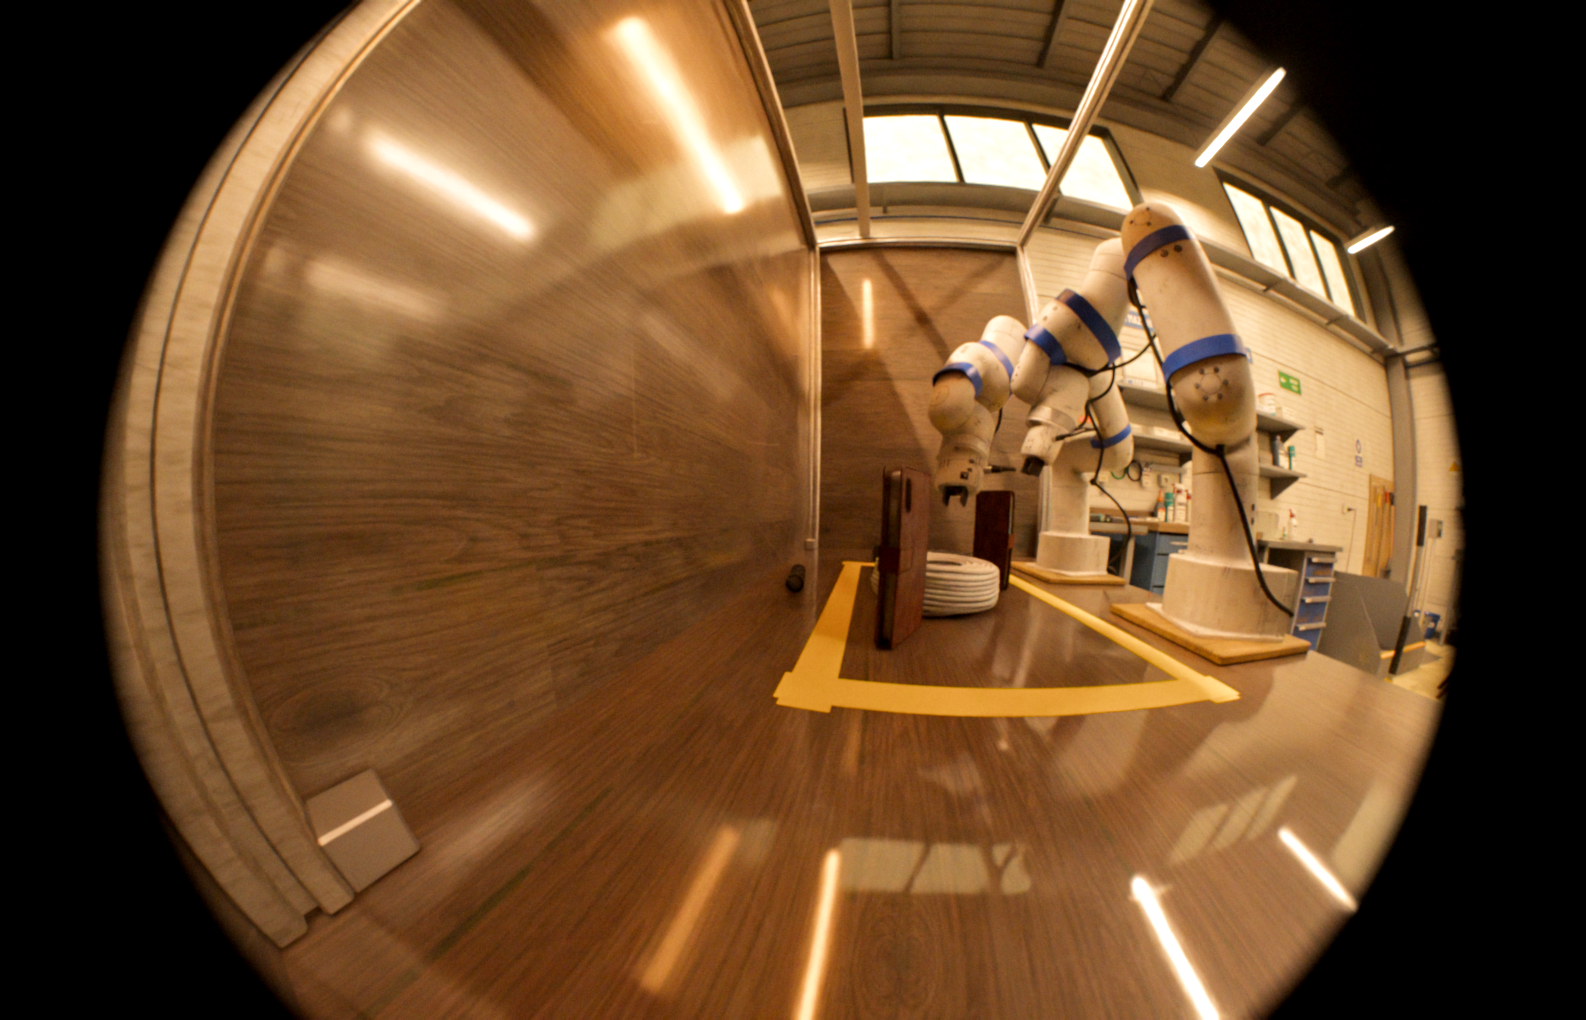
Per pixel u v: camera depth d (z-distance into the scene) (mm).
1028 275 683
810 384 894
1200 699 116
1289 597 118
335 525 57
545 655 152
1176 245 125
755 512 495
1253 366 938
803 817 106
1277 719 65
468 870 55
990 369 415
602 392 186
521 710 133
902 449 874
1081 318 298
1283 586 120
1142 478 1397
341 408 54
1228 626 161
